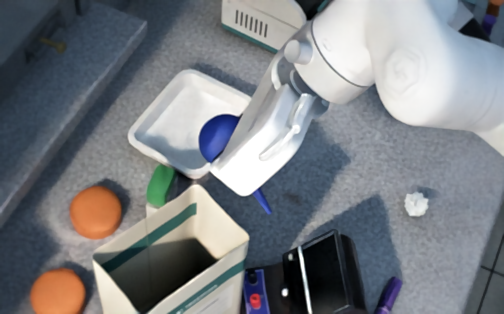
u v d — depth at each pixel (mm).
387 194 1087
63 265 974
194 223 894
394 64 603
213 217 851
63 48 1002
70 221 1010
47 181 1040
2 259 968
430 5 616
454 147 1145
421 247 1045
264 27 1170
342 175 1096
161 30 1212
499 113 650
